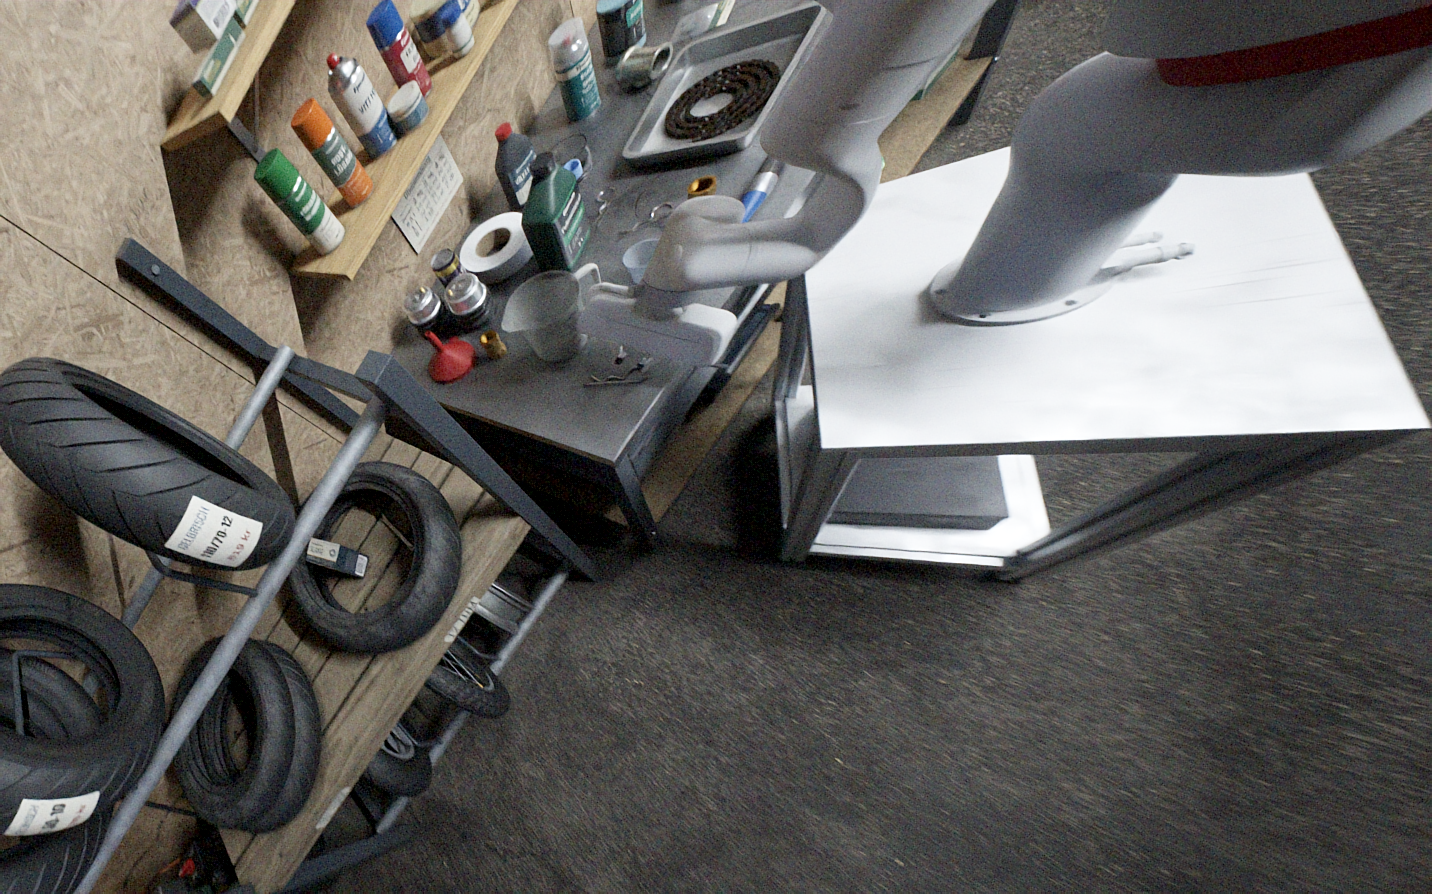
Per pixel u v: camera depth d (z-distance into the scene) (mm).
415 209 1053
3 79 611
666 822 1132
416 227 1076
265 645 1166
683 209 582
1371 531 716
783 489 1097
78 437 417
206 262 855
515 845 1323
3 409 451
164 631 1197
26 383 459
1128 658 812
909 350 607
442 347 1000
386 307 1139
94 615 843
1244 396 445
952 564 906
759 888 1002
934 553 916
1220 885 706
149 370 884
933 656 950
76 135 676
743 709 1107
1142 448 490
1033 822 821
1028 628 888
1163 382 476
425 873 1457
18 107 630
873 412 610
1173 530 823
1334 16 291
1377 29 285
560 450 1023
